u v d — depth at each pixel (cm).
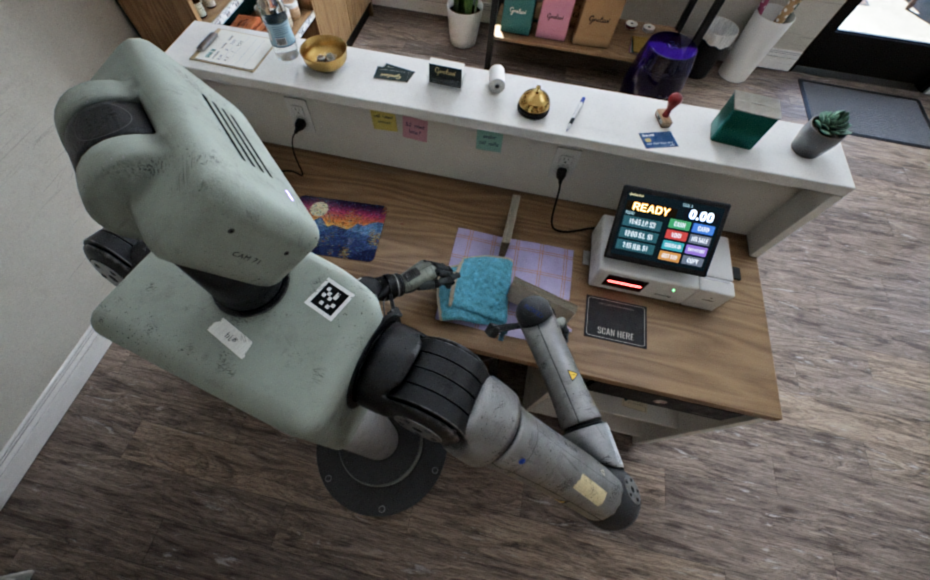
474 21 263.7
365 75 100.3
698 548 145.2
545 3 234.4
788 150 92.4
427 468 150.5
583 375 97.6
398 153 121.1
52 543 139.9
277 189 26.7
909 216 221.6
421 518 146.9
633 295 107.6
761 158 90.9
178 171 21.3
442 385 40.0
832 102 265.0
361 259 110.0
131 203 22.4
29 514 143.7
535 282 108.4
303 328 38.5
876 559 145.3
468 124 95.8
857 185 231.3
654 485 154.4
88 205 21.7
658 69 212.2
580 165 109.4
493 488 152.2
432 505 149.0
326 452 152.0
